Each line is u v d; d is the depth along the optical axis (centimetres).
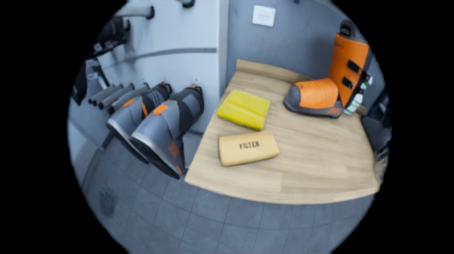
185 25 27.0
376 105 28.4
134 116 31.3
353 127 31.8
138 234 47.9
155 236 52.4
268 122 30.3
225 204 81.0
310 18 22.4
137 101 33.2
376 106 28.5
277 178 20.8
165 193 81.2
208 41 31.6
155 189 81.8
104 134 94.4
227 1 23.8
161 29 28.0
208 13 23.1
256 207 79.5
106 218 42.6
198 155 23.5
